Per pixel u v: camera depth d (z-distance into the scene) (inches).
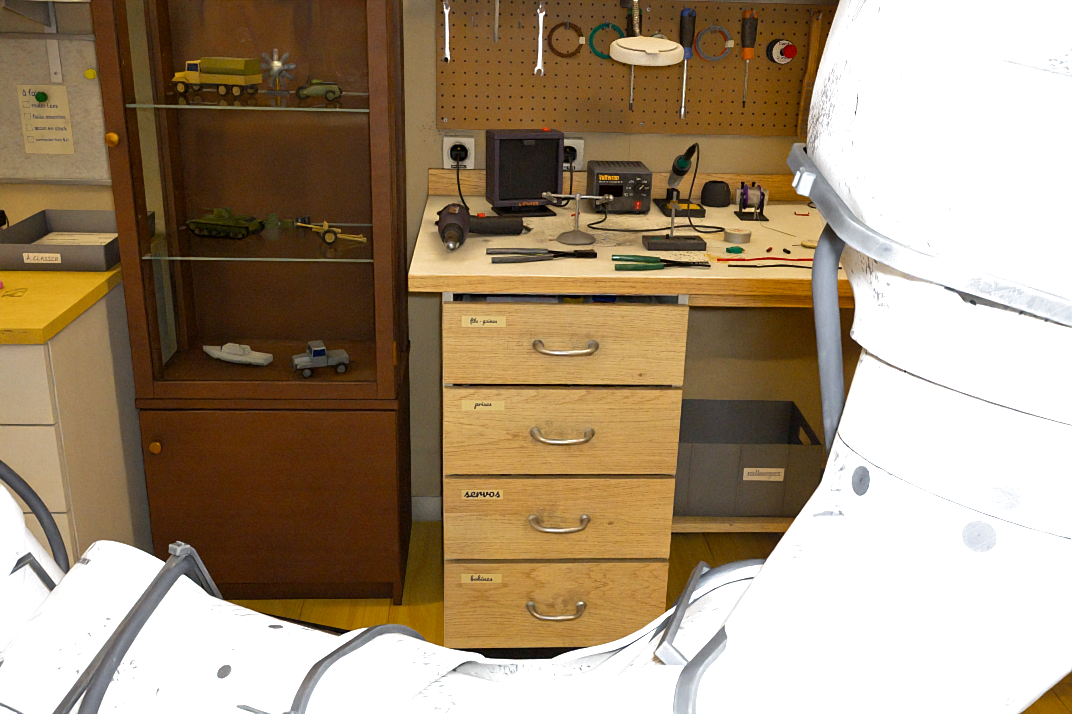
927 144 8.27
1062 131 8.35
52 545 20.40
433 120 90.15
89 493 75.05
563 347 69.33
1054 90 8.28
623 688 10.53
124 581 16.88
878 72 8.78
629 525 74.23
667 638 10.92
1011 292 8.57
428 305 95.81
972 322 8.87
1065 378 8.85
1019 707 9.77
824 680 10.10
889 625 9.74
